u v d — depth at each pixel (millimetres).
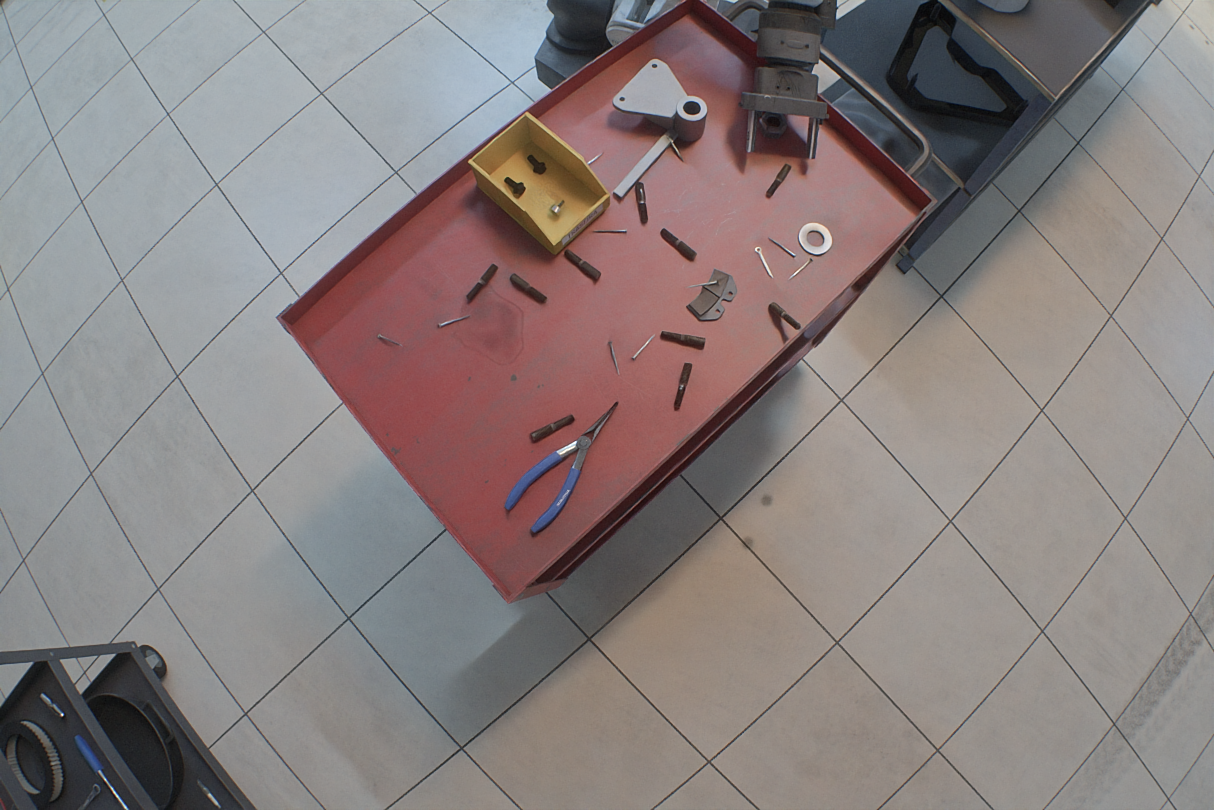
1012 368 1841
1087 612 1715
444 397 1007
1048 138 1978
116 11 2141
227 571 1757
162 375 1857
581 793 1657
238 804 1514
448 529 934
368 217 1931
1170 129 2002
